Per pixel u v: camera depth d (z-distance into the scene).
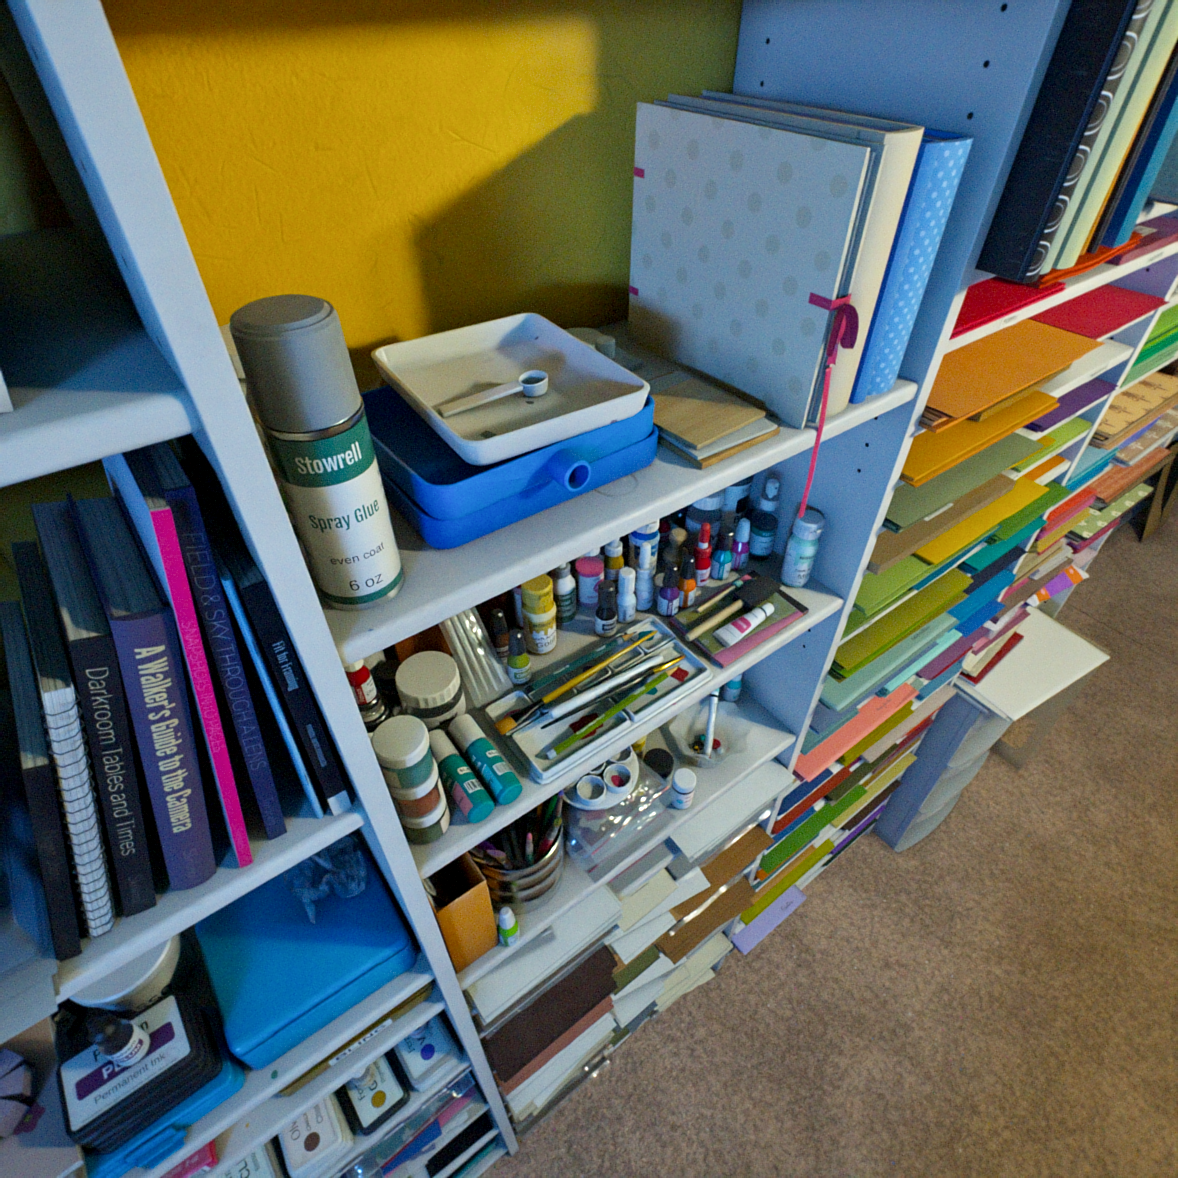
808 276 0.522
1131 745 2.202
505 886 0.789
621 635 0.783
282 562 0.341
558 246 0.668
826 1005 1.648
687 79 0.654
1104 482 1.402
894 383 0.650
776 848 1.370
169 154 0.456
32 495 0.515
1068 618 2.625
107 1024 0.540
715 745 1.013
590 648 0.782
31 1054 0.600
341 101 0.498
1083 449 1.119
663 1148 1.448
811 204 0.496
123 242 0.243
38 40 0.204
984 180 0.544
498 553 0.463
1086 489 1.317
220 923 0.686
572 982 1.039
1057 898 1.841
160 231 0.240
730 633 0.779
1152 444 1.346
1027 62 0.492
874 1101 1.510
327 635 0.383
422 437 0.513
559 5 0.551
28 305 0.342
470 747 0.655
